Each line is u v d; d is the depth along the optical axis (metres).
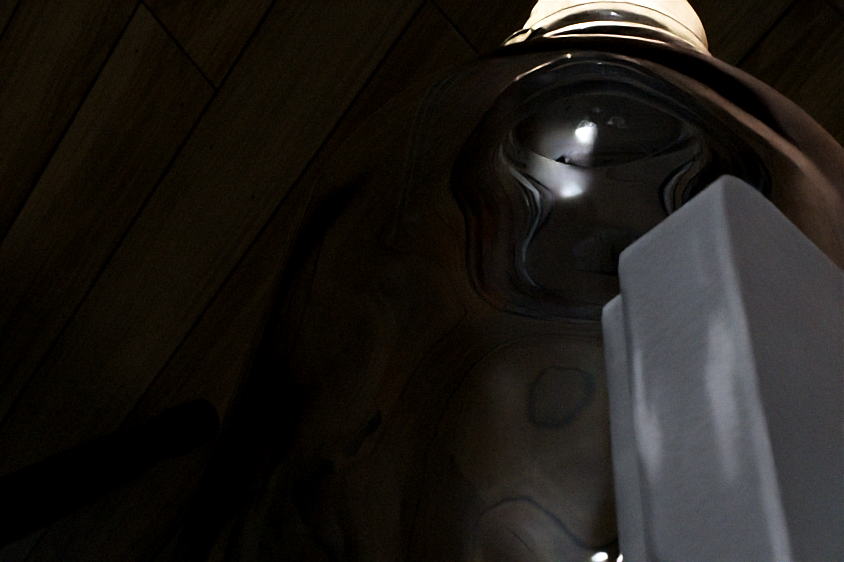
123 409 1.758
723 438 0.060
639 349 0.068
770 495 0.057
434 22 1.408
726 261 0.067
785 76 1.242
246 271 1.607
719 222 0.070
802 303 0.071
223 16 1.541
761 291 0.068
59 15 1.663
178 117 1.606
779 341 0.066
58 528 1.869
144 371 1.725
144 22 1.600
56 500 1.528
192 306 1.661
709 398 0.062
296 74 1.509
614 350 0.072
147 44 1.605
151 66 1.609
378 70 1.455
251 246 1.594
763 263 0.070
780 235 0.074
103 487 1.571
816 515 0.058
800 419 0.062
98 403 1.778
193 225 1.632
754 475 0.058
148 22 1.597
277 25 1.507
